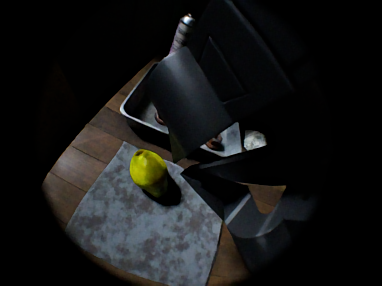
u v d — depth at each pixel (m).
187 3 0.384
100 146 0.258
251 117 0.543
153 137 0.316
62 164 0.213
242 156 0.069
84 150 0.241
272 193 0.367
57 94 0.461
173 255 0.207
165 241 0.215
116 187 0.230
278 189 0.386
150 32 0.522
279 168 0.056
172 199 0.258
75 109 0.577
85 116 1.106
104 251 0.174
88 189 0.212
